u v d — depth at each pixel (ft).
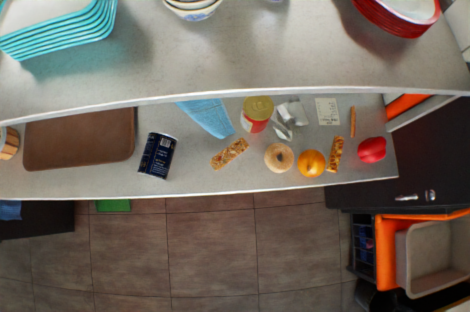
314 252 4.975
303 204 5.216
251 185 2.237
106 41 1.364
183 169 2.319
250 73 1.238
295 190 5.293
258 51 1.262
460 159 1.578
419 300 3.855
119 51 1.337
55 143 2.482
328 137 2.264
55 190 2.386
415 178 2.232
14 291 5.283
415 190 2.232
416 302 3.821
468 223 2.951
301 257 4.981
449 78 1.140
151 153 2.088
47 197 2.378
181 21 1.345
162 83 1.266
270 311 4.788
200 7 1.149
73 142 2.462
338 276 4.802
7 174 2.482
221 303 4.921
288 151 2.187
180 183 2.295
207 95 1.263
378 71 1.186
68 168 2.422
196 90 1.242
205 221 5.325
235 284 4.988
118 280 5.192
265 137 2.316
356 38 1.239
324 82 1.197
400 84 1.160
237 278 5.012
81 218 5.557
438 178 1.872
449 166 1.719
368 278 3.853
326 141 2.258
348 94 2.335
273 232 5.152
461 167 1.568
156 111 2.461
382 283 3.404
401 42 1.214
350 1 1.299
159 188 2.301
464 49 1.142
